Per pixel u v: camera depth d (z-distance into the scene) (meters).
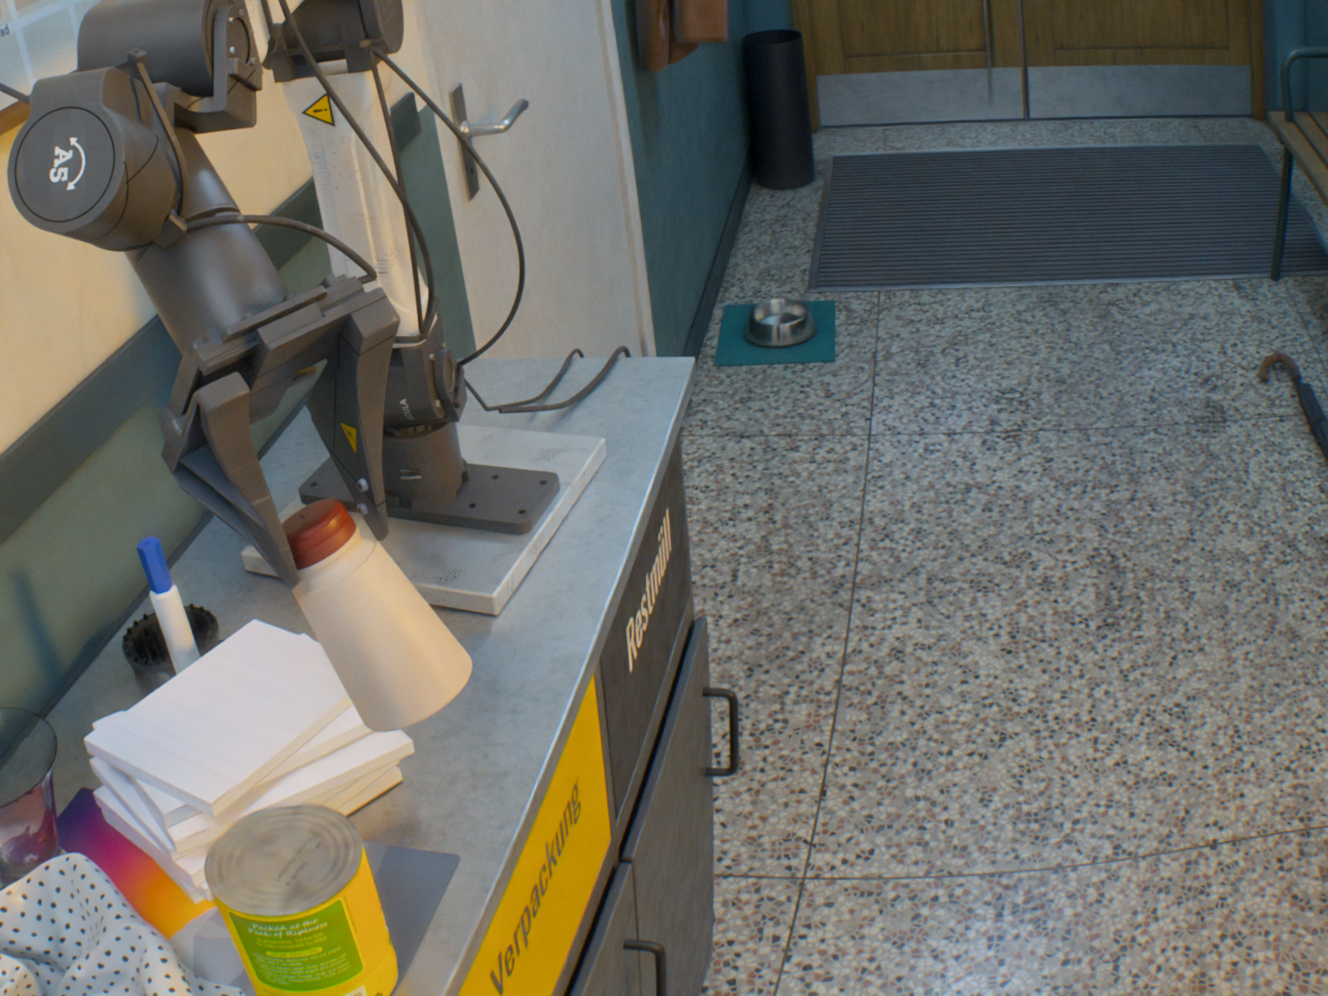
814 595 2.217
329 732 0.712
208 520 1.073
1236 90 3.742
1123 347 2.682
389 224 0.885
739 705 2.006
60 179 0.535
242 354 0.551
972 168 3.875
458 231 1.646
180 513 1.050
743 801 1.801
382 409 0.594
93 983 0.586
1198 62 3.782
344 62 0.884
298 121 0.872
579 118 2.258
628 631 1.000
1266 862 1.231
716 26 2.535
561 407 1.117
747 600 2.256
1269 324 2.547
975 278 3.183
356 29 0.830
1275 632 1.657
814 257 3.524
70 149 0.535
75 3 0.908
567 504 0.971
